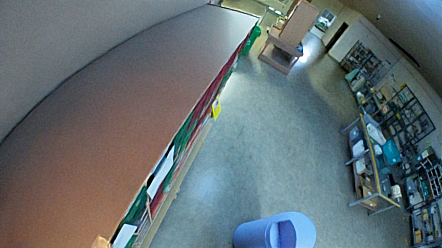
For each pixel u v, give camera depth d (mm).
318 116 4187
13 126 263
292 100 4148
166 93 418
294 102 4129
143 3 557
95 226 203
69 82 389
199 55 564
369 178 2945
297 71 5325
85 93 374
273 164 2803
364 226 2591
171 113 379
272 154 2922
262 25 7045
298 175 2838
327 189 2864
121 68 459
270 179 2611
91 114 337
